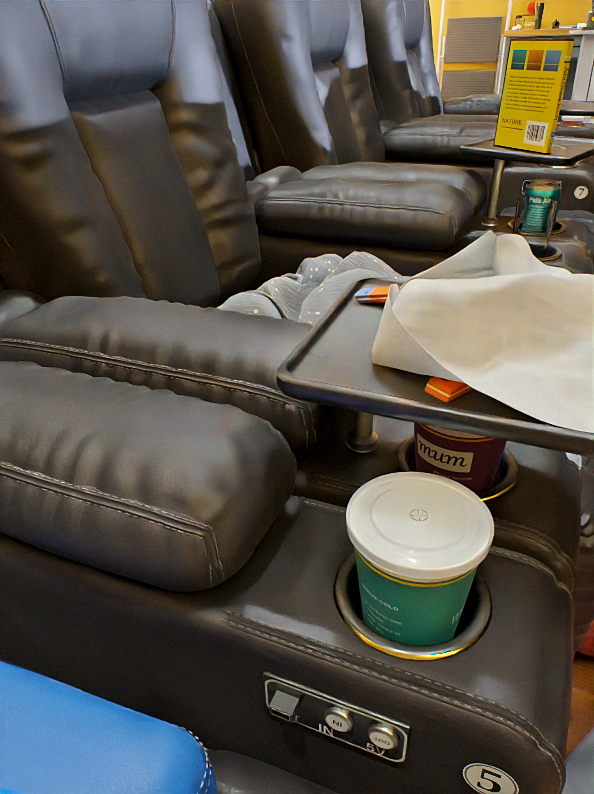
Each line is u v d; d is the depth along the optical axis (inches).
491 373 16.71
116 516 16.66
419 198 43.04
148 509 16.44
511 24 149.18
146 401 19.45
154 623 18.28
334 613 17.34
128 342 24.10
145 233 36.60
